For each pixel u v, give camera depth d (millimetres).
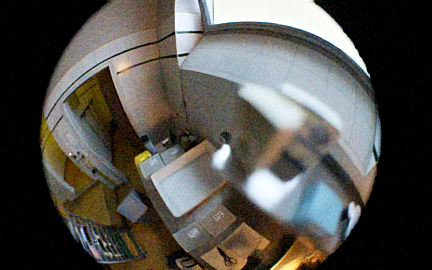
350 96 131
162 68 1114
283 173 257
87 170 887
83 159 751
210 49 635
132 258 381
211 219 621
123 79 872
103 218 713
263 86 407
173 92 1192
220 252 435
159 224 1249
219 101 663
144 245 873
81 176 957
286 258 235
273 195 216
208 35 686
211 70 593
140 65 921
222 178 890
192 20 543
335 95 199
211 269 317
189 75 762
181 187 827
